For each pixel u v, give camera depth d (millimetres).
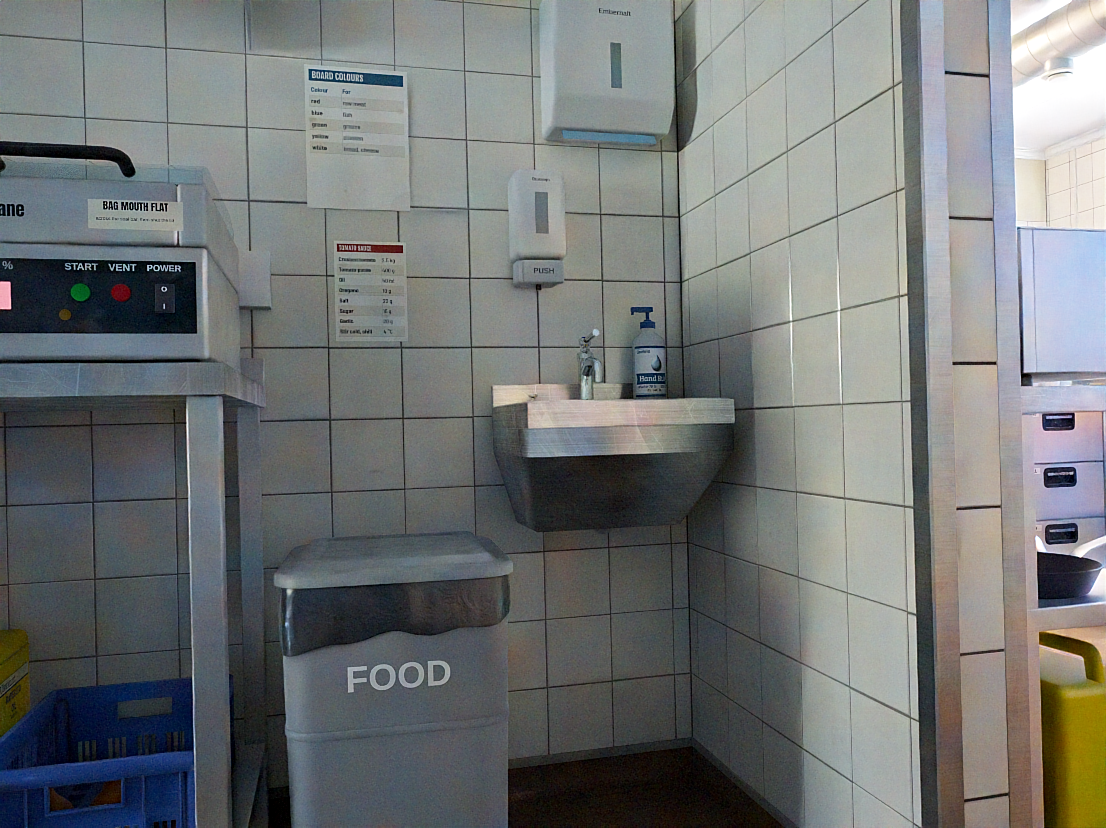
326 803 1256
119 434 1712
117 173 1716
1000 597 1212
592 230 1959
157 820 1204
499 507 1899
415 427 1856
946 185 1195
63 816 1175
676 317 2007
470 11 1895
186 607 1739
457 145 1885
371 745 1267
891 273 1259
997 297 1214
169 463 1734
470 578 1285
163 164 1738
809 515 1491
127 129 1722
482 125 1899
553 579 1928
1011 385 1218
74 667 1688
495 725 1311
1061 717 1315
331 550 1428
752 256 1670
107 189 1190
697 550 1955
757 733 1694
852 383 1359
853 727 1378
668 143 2007
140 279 1197
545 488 1620
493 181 1904
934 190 1190
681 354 2009
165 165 1738
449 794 1291
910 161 1210
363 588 1261
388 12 1851
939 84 1194
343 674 1258
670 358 2002
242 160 1775
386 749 1272
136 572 1717
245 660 1707
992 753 1206
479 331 1892
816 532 1470
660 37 1863
